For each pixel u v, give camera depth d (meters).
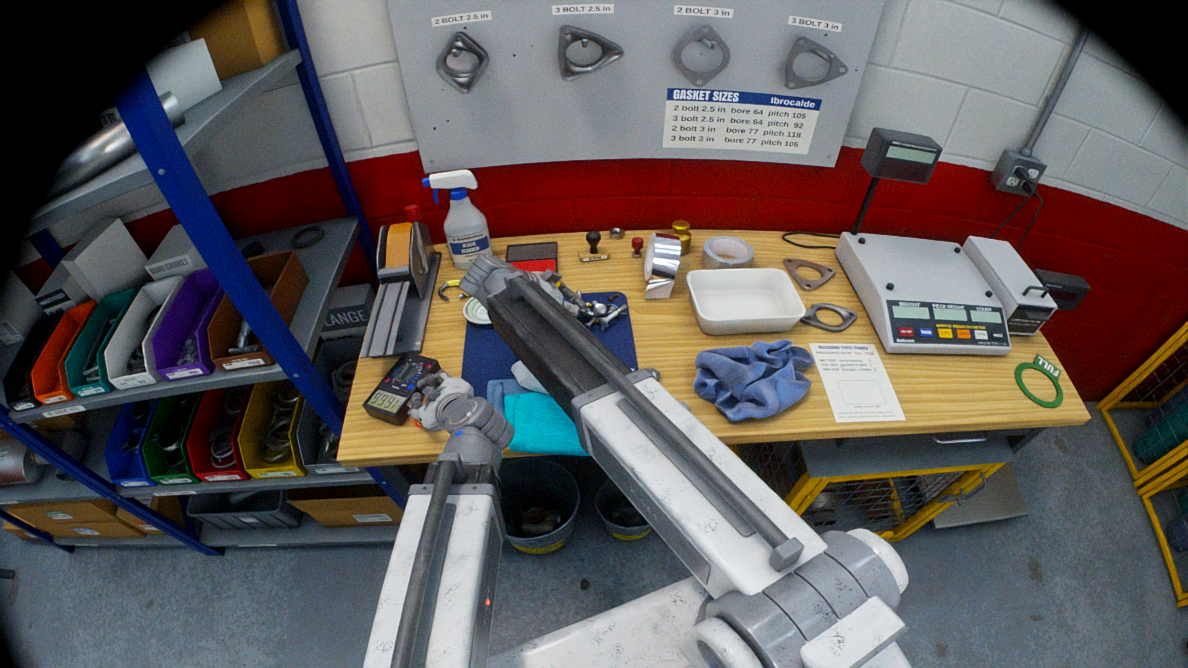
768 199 1.141
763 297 1.092
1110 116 0.804
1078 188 1.039
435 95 0.799
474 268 0.745
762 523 0.421
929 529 1.809
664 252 1.008
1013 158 0.941
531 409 0.889
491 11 0.655
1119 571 1.722
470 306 1.029
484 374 0.962
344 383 1.271
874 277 1.034
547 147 0.952
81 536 1.479
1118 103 0.762
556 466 1.598
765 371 0.958
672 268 1.024
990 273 1.052
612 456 0.526
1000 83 0.793
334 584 1.627
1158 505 1.875
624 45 0.752
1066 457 1.997
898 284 1.029
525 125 0.896
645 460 0.499
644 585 1.684
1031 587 1.694
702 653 0.433
